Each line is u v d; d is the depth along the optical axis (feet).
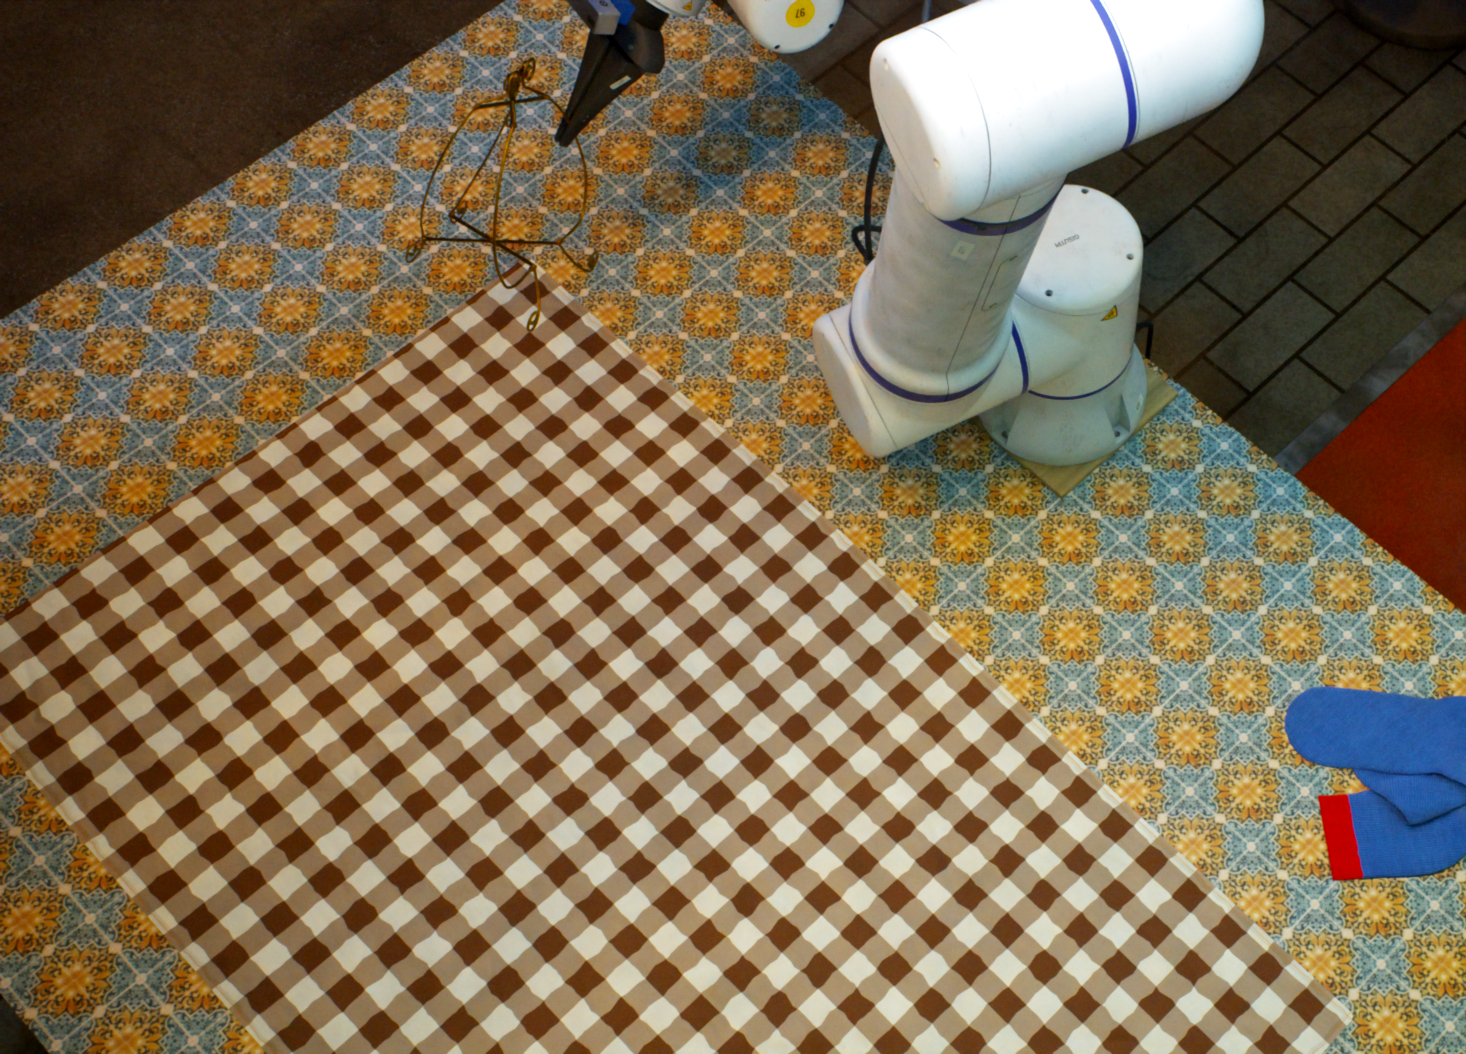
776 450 7.081
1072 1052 6.046
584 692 6.612
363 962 6.170
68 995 6.127
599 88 6.536
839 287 7.431
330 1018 6.088
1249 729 6.571
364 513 6.935
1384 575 6.858
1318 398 10.202
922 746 6.527
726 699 6.604
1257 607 6.793
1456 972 6.183
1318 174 10.910
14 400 7.142
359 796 6.431
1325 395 10.211
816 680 6.640
